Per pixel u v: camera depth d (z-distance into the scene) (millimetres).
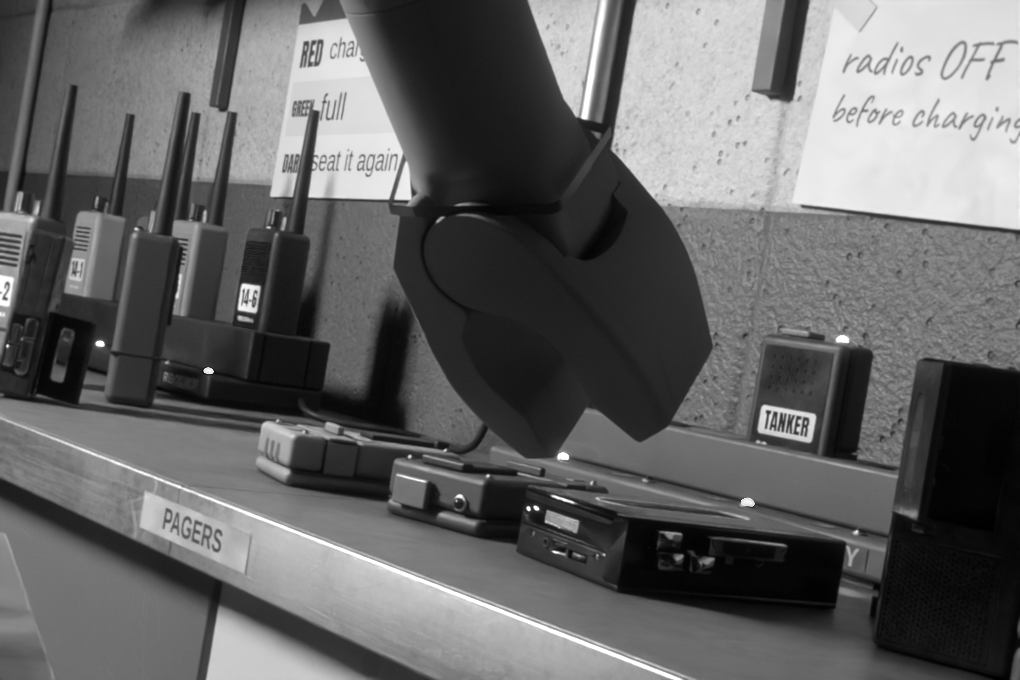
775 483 928
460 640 606
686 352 673
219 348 1426
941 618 624
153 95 1980
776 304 1140
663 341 657
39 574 984
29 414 1029
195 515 779
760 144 1170
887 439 1049
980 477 630
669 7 1265
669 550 677
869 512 873
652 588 684
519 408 675
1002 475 624
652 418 652
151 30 2008
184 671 828
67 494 898
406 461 813
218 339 1430
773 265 1147
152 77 1989
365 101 1592
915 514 605
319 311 1616
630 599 662
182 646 833
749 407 1148
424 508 795
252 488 830
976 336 1006
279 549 715
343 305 1583
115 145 2049
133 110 2020
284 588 708
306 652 741
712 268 1194
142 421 1113
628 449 1028
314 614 687
